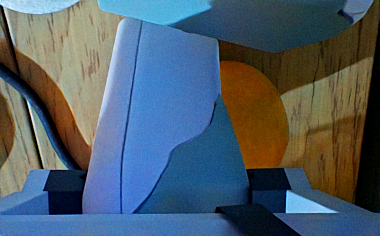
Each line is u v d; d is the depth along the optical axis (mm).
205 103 223
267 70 375
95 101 372
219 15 221
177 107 215
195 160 196
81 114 376
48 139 383
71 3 320
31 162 391
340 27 222
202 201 192
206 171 195
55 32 343
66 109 372
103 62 357
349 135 412
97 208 183
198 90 228
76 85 364
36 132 379
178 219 157
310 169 425
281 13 217
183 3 216
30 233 151
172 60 238
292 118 398
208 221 156
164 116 208
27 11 320
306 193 193
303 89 386
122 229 153
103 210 182
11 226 154
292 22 222
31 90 357
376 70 432
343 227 155
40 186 196
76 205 195
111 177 184
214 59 251
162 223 155
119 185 183
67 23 341
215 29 231
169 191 185
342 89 390
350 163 426
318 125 404
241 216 155
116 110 208
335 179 433
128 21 261
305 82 383
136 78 222
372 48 375
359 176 493
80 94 368
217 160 200
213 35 235
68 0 319
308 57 373
